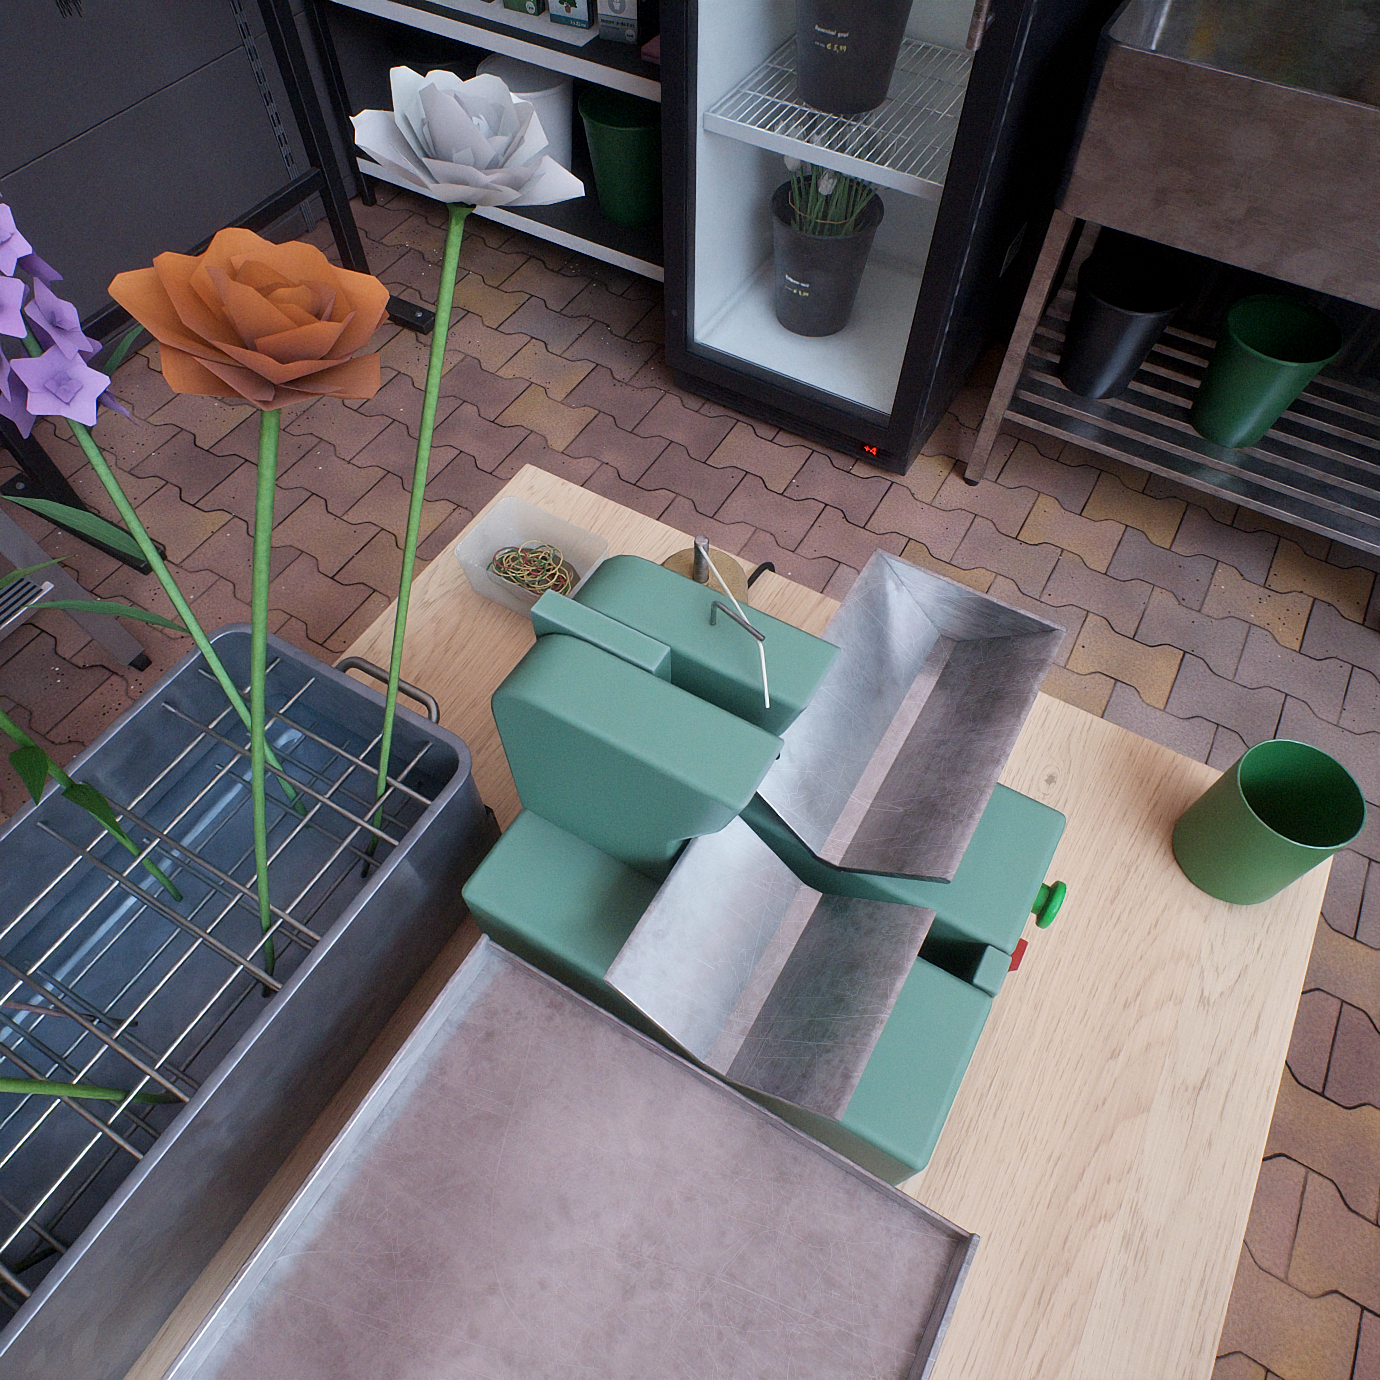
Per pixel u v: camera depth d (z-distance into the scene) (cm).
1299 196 141.4
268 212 210.4
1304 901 68.3
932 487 215.1
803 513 210.3
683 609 45.9
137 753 59.7
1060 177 158.4
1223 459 189.5
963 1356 53.5
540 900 52.4
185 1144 47.2
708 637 45.0
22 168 196.3
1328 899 163.3
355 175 265.8
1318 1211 137.7
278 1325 43.6
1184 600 198.3
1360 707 184.5
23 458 185.4
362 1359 43.0
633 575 47.0
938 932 53.7
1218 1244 56.6
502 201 27.9
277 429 26.9
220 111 227.8
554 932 51.5
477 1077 49.5
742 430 224.4
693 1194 46.7
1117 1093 61.1
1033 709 76.8
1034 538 207.1
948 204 159.0
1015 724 52.9
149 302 23.9
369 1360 43.0
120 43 202.1
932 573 58.7
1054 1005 64.1
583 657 44.3
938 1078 47.6
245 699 60.1
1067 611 196.4
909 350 183.6
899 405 194.4
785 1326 43.8
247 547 203.3
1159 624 194.8
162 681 59.4
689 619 45.5
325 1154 45.3
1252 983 65.0
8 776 173.2
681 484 214.7
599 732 42.2
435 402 35.4
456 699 76.7
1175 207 151.1
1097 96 145.1
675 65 165.5
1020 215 198.1
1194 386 203.8
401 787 56.8
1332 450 191.4
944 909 52.4
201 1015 50.0
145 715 58.9
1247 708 184.1
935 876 48.4
